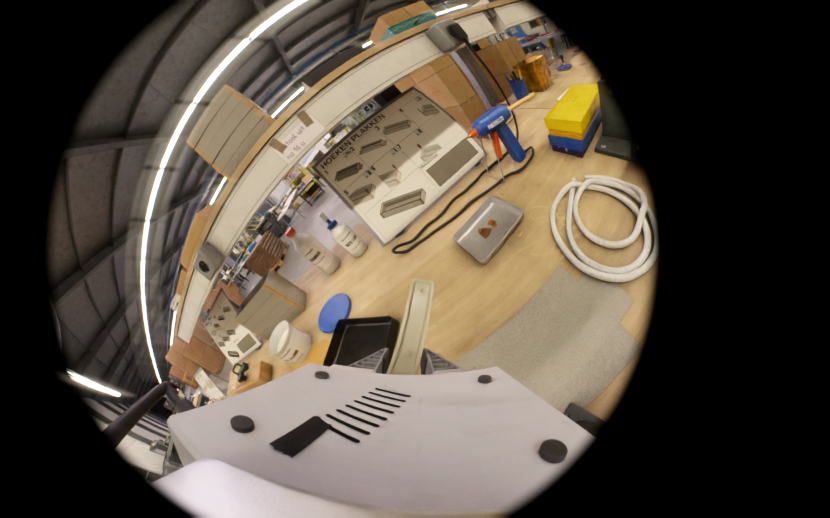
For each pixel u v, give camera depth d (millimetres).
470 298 254
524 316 162
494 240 270
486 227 299
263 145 327
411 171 462
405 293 369
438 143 427
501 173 327
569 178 159
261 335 683
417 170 457
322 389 55
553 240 168
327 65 275
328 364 362
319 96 290
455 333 238
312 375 67
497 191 316
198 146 309
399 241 489
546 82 226
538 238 195
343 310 466
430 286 168
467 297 260
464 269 295
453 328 246
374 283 459
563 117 122
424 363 115
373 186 493
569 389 57
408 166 461
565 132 138
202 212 427
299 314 634
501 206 287
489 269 253
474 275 272
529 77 267
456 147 415
